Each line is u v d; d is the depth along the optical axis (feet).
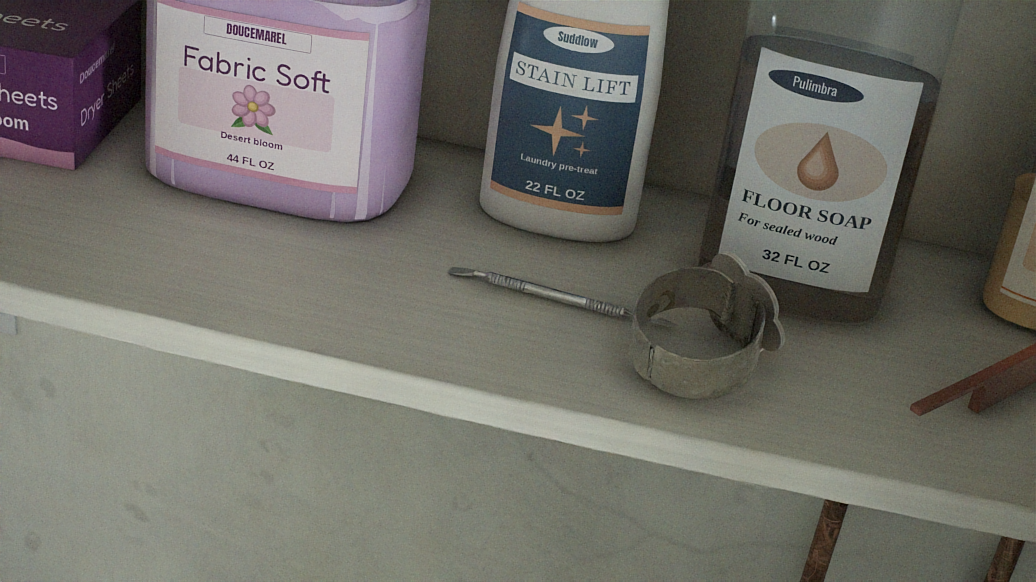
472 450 3.596
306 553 3.871
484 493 3.654
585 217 2.884
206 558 3.957
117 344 3.659
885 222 2.661
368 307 2.651
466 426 3.565
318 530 3.823
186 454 3.789
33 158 2.926
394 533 3.775
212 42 2.714
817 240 2.687
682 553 3.624
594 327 2.682
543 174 2.849
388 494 3.716
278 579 3.939
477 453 3.598
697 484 3.515
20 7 2.971
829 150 2.597
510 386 2.508
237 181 2.850
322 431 3.660
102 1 3.039
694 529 3.581
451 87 3.141
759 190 2.672
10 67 2.830
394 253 2.808
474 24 3.061
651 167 3.140
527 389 2.507
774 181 2.653
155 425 3.763
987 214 3.036
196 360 3.632
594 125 2.782
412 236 2.866
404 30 2.706
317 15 2.648
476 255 2.836
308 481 3.748
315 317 2.607
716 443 2.446
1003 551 3.293
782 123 2.598
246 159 2.820
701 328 2.719
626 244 2.933
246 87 2.745
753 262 2.741
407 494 3.704
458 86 3.137
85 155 2.963
